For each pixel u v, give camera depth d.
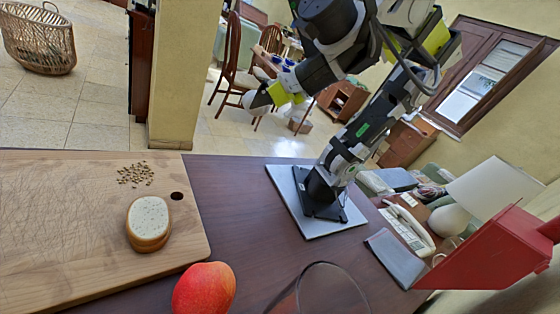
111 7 3.762
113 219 0.296
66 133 1.396
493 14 2.632
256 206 0.455
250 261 0.355
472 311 0.290
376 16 0.232
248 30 3.480
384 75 3.743
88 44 2.414
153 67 1.405
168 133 1.599
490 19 2.653
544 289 0.226
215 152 1.904
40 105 1.479
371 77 3.943
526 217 0.268
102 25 2.991
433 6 0.285
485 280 0.216
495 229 0.211
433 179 2.520
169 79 1.349
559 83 2.223
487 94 2.400
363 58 0.260
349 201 0.609
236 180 0.490
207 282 0.238
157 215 0.298
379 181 1.527
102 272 0.247
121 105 1.848
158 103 1.419
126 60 2.507
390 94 0.425
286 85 0.266
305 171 0.615
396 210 0.834
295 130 2.970
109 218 0.295
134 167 0.376
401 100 0.393
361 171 1.464
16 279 0.214
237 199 0.448
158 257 0.284
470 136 2.795
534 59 2.395
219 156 0.530
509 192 0.725
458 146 2.895
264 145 2.364
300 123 2.790
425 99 0.408
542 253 0.188
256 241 0.390
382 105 0.427
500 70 2.627
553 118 2.252
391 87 0.404
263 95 0.321
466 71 2.866
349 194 0.658
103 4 3.702
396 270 0.476
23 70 1.667
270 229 0.424
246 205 0.445
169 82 1.361
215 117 2.343
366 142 0.437
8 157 0.299
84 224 0.276
